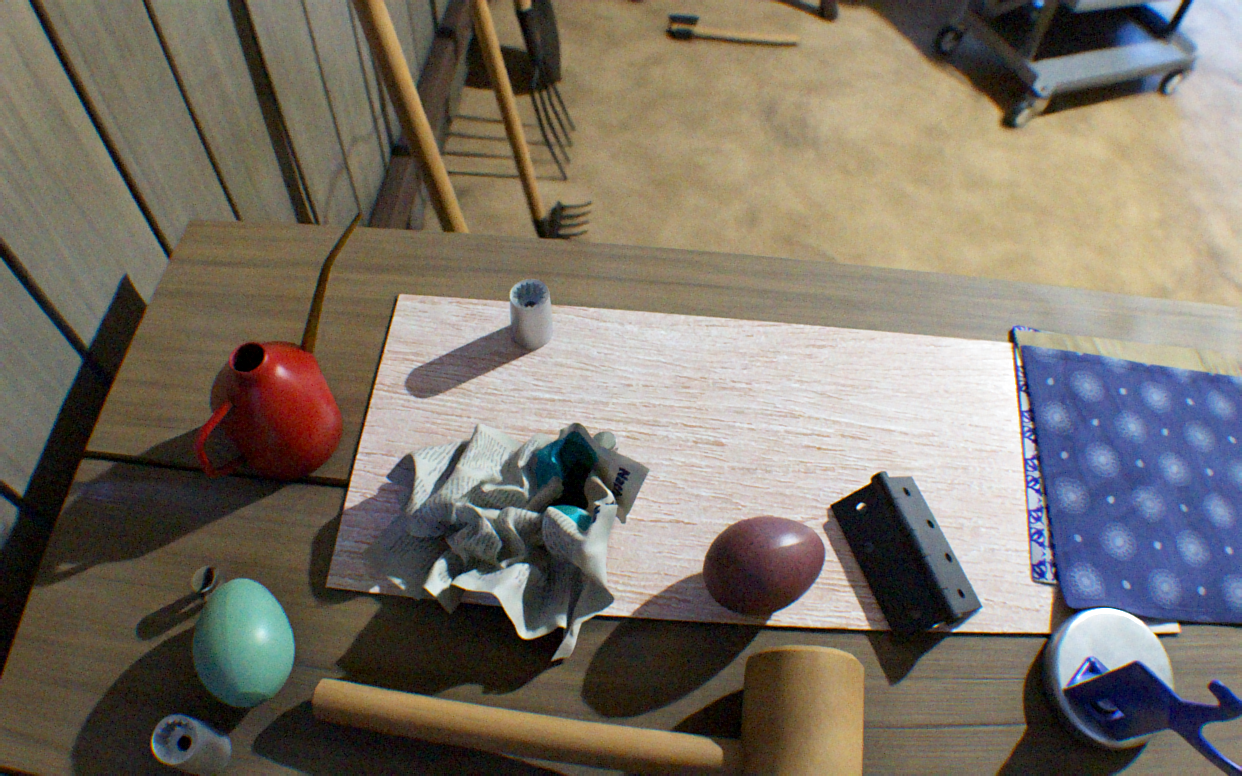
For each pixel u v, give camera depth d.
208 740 0.413
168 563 0.501
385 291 0.631
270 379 0.485
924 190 1.956
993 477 0.560
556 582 0.504
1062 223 1.924
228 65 0.828
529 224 1.831
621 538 0.526
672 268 0.655
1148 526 0.536
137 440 0.549
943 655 0.491
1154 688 0.390
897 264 1.814
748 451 0.565
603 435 0.538
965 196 1.953
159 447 0.547
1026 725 0.466
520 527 0.507
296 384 0.497
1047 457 0.565
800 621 0.499
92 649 0.465
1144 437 0.578
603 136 2.005
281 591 0.496
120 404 0.564
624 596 0.504
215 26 0.787
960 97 2.180
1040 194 1.977
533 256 0.656
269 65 0.926
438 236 0.664
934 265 1.819
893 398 0.593
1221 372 0.620
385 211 1.395
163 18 0.688
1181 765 0.449
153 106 0.694
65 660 0.460
